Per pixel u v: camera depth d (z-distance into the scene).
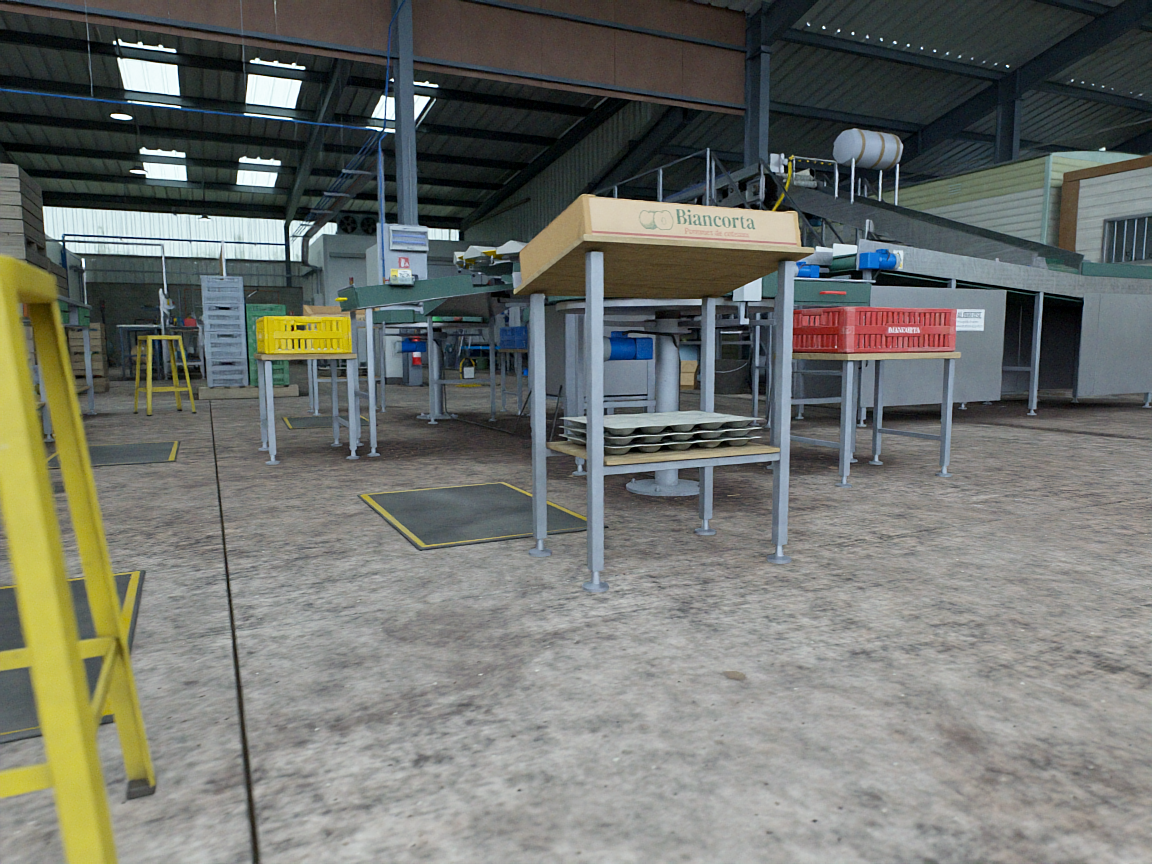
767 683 1.335
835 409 6.696
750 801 0.993
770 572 1.977
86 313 6.352
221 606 1.743
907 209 8.614
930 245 7.645
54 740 0.672
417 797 1.005
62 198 22.906
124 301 23.726
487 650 1.485
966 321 5.668
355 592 1.836
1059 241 9.735
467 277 4.159
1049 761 1.083
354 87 16.277
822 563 2.055
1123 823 0.943
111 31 13.956
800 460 3.836
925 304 5.481
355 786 1.031
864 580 1.907
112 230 23.661
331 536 2.372
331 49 10.365
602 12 11.943
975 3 13.350
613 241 1.730
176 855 0.894
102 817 0.701
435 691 1.311
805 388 5.962
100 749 1.129
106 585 0.961
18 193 7.501
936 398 5.623
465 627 1.606
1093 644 1.498
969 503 2.801
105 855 0.698
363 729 1.184
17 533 0.659
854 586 1.861
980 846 0.902
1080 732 1.163
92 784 0.693
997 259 6.983
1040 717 1.209
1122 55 15.590
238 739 1.156
